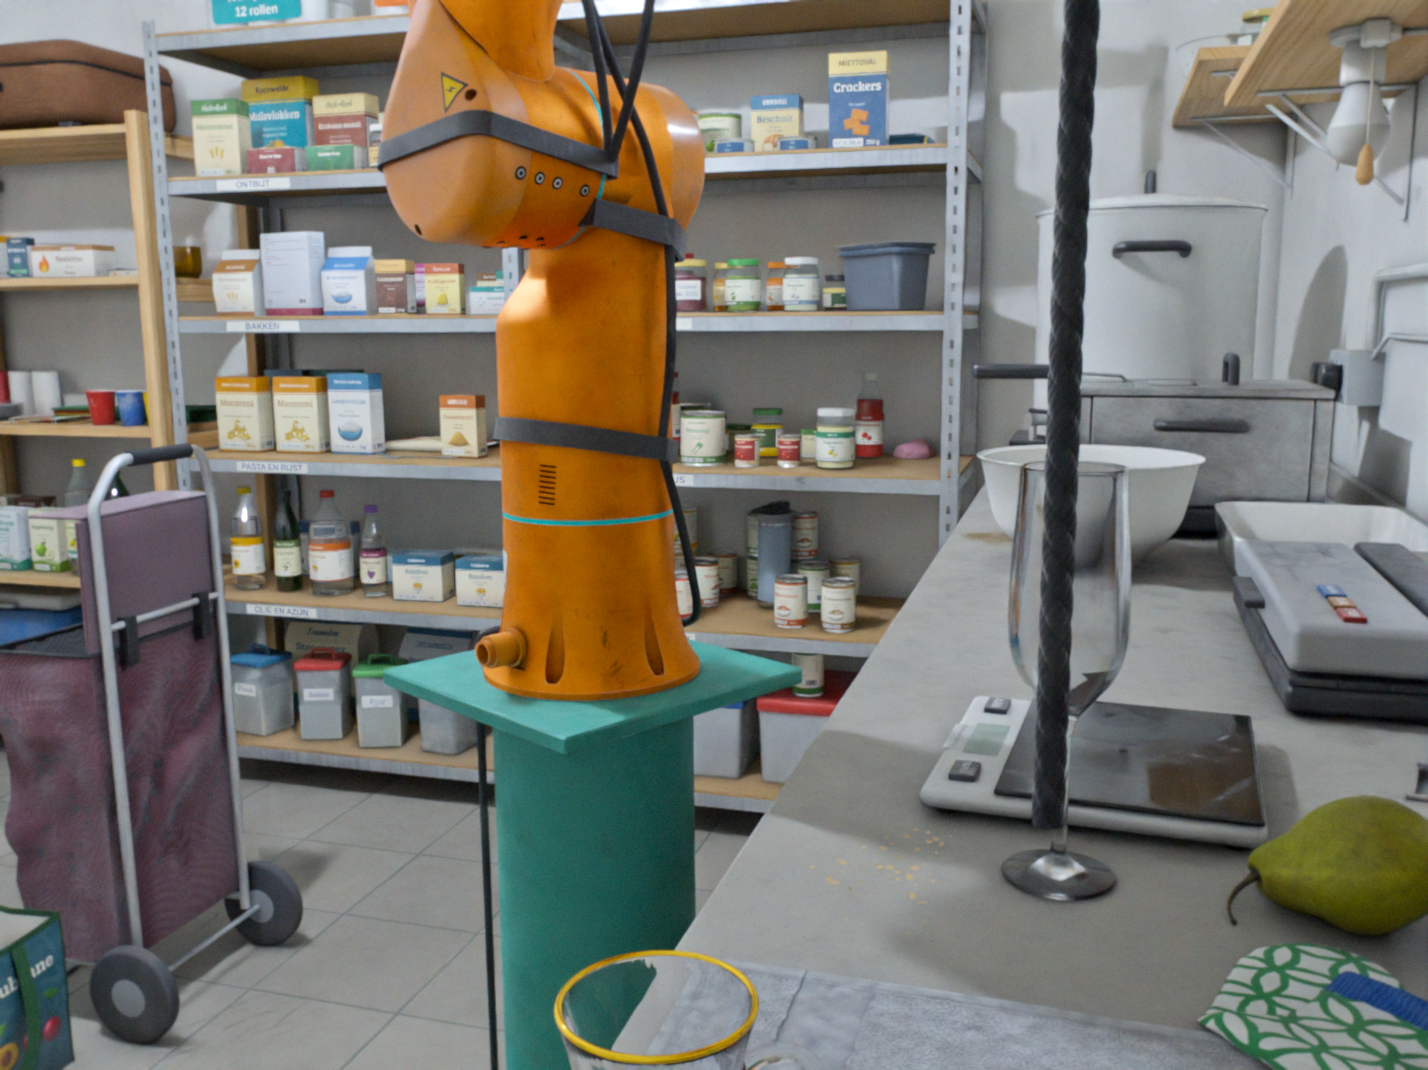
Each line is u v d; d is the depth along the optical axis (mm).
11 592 3523
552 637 873
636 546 873
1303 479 1582
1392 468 1658
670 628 905
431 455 3096
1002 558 1522
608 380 846
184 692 2237
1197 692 977
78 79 3104
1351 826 586
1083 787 725
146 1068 2032
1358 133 1302
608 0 2651
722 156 2638
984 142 2883
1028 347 2960
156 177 3029
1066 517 376
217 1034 2127
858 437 2959
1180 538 1649
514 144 764
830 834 714
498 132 753
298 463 3049
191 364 3623
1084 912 618
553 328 837
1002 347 2977
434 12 775
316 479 3568
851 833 715
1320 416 1565
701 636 2825
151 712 2158
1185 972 561
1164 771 750
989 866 671
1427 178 1542
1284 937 592
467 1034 2122
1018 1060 487
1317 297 2277
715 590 3048
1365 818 587
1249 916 613
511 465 875
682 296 2762
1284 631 928
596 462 852
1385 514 1505
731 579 3155
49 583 3327
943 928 603
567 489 854
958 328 2554
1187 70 2562
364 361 3463
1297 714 922
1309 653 902
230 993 2257
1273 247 2779
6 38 3621
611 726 810
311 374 3332
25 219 3705
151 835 2168
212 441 3337
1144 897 634
